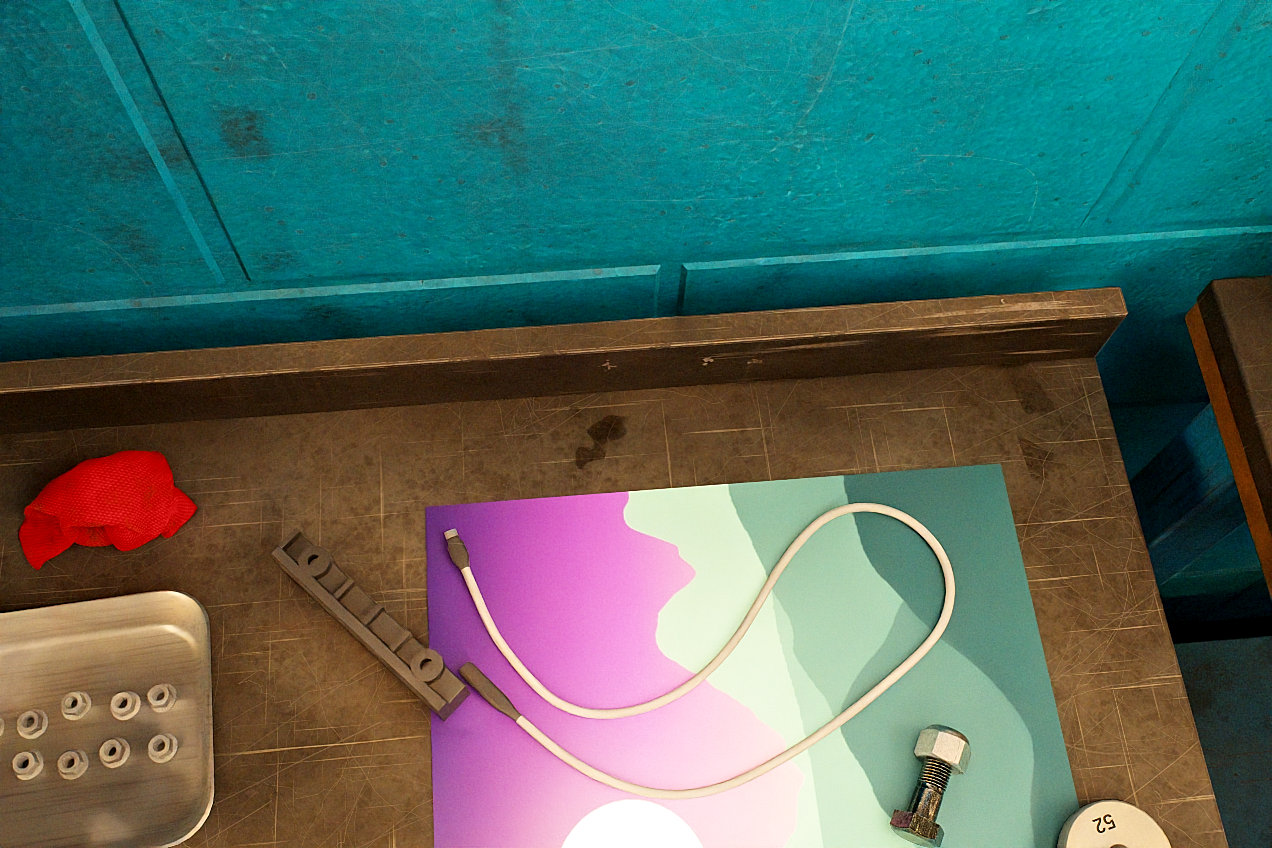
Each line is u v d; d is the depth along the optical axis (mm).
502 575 645
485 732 612
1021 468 678
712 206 623
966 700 624
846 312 657
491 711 616
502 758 607
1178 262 716
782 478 672
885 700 623
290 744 609
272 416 680
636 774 606
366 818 595
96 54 489
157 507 631
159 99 521
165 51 492
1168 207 662
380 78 517
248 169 563
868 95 555
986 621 641
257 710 615
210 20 479
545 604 639
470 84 525
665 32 507
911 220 651
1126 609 647
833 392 694
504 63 515
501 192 596
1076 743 618
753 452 678
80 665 614
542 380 669
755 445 680
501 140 560
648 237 643
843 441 682
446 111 539
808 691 624
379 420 680
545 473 670
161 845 560
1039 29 525
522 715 616
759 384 695
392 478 667
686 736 614
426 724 614
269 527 654
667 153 580
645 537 655
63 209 577
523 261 653
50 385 629
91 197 571
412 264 646
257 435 675
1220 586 1372
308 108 529
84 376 632
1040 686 628
